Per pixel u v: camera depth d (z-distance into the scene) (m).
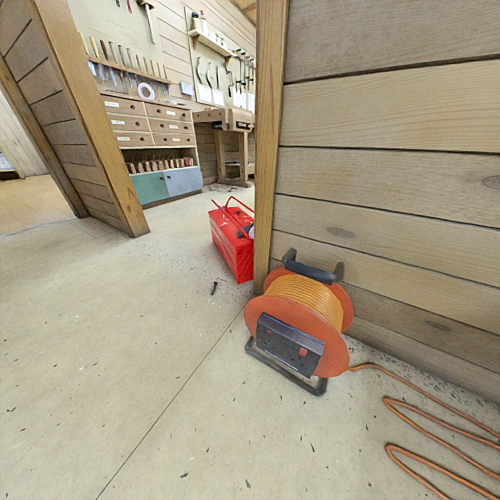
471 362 0.404
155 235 1.180
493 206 0.268
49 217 1.449
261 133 0.388
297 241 0.496
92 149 0.843
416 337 0.445
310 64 0.301
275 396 0.434
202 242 1.104
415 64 0.243
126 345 0.538
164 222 1.373
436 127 0.261
